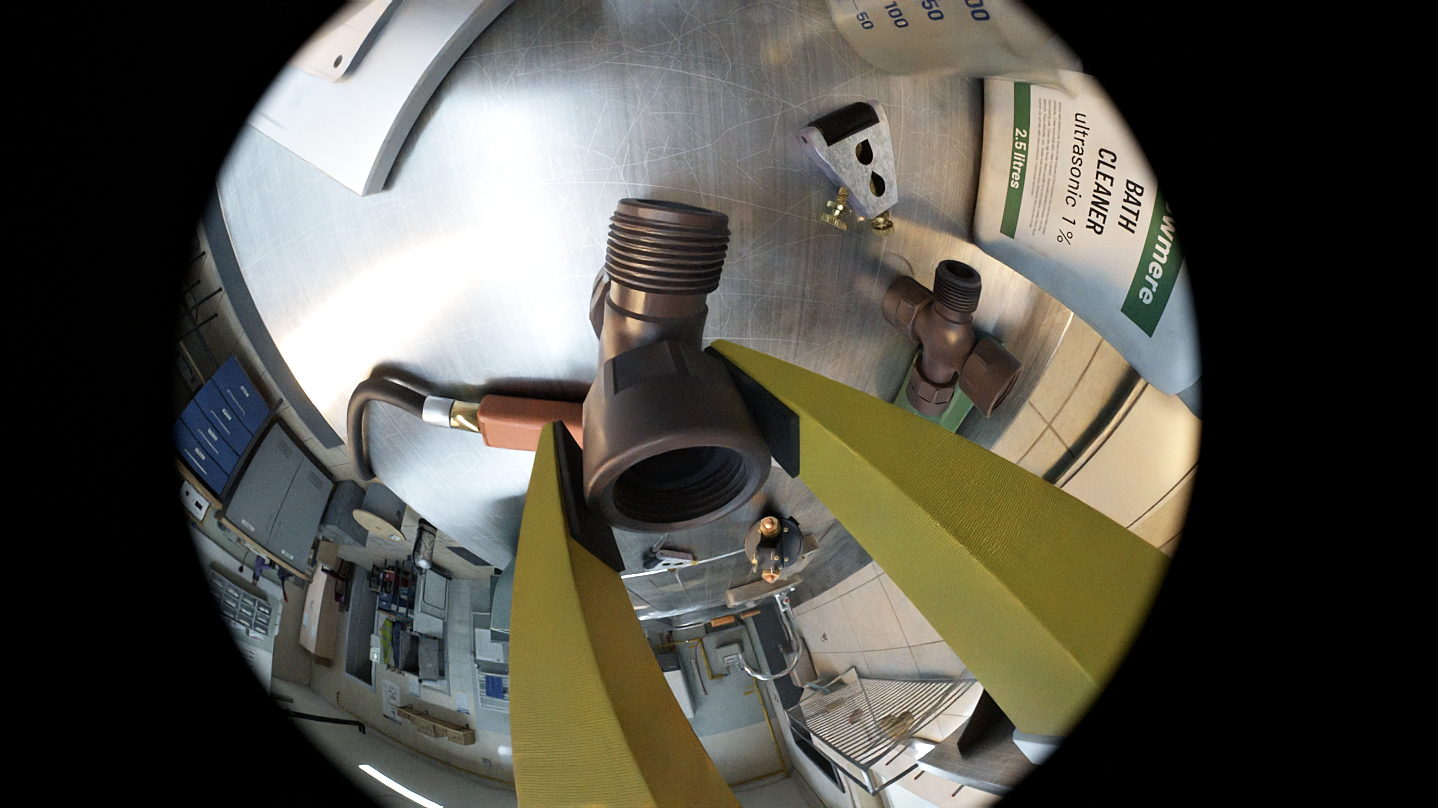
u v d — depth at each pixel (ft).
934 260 0.435
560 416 0.428
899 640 1.193
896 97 0.214
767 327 0.467
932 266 0.445
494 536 0.728
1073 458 0.348
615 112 0.223
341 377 0.293
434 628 5.507
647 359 0.177
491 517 0.654
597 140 0.242
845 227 0.332
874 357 0.577
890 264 0.428
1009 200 0.243
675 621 3.554
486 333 0.359
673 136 0.257
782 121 0.256
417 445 0.444
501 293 0.331
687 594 1.745
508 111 0.184
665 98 0.222
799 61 0.191
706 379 0.164
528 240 0.300
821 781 1.686
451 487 0.546
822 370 0.562
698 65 0.195
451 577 8.476
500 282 0.321
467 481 0.544
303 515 2.147
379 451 0.421
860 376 0.606
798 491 0.911
